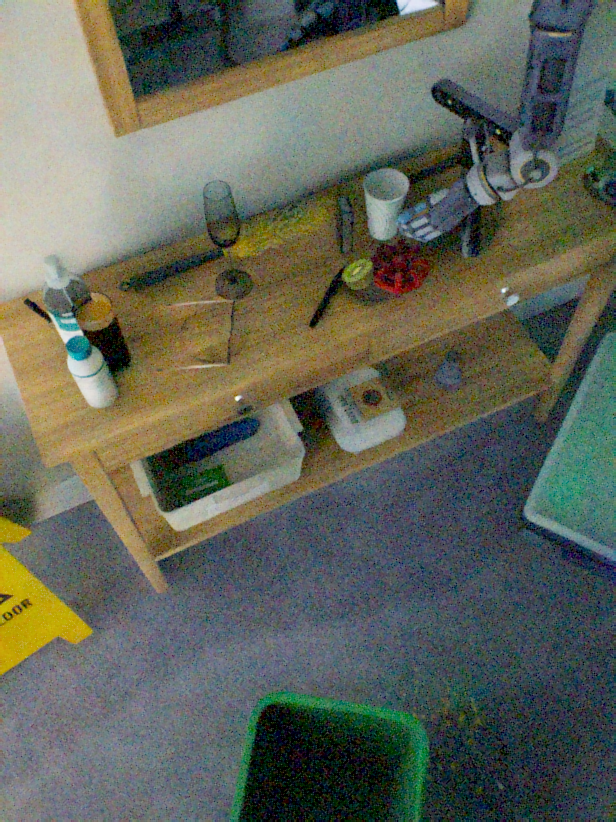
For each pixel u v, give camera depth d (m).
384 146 1.539
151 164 1.331
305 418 1.964
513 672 1.843
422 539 2.009
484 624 1.899
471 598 1.931
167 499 1.855
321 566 1.977
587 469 1.900
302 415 1.969
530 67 1.080
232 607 1.929
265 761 1.448
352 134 1.477
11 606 1.693
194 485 1.823
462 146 1.372
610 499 1.860
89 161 1.274
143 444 1.372
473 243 1.428
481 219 1.484
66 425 1.275
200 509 1.754
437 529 2.022
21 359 1.341
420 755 1.297
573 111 1.427
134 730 1.793
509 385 2.003
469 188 1.262
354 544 2.005
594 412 1.979
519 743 1.766
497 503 2.056
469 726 1.786
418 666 1.852
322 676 1.845
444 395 1.991
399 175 1.402
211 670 1.856
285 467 1.770
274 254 1.451
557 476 1.892
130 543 1.652
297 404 1.985
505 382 2.008
